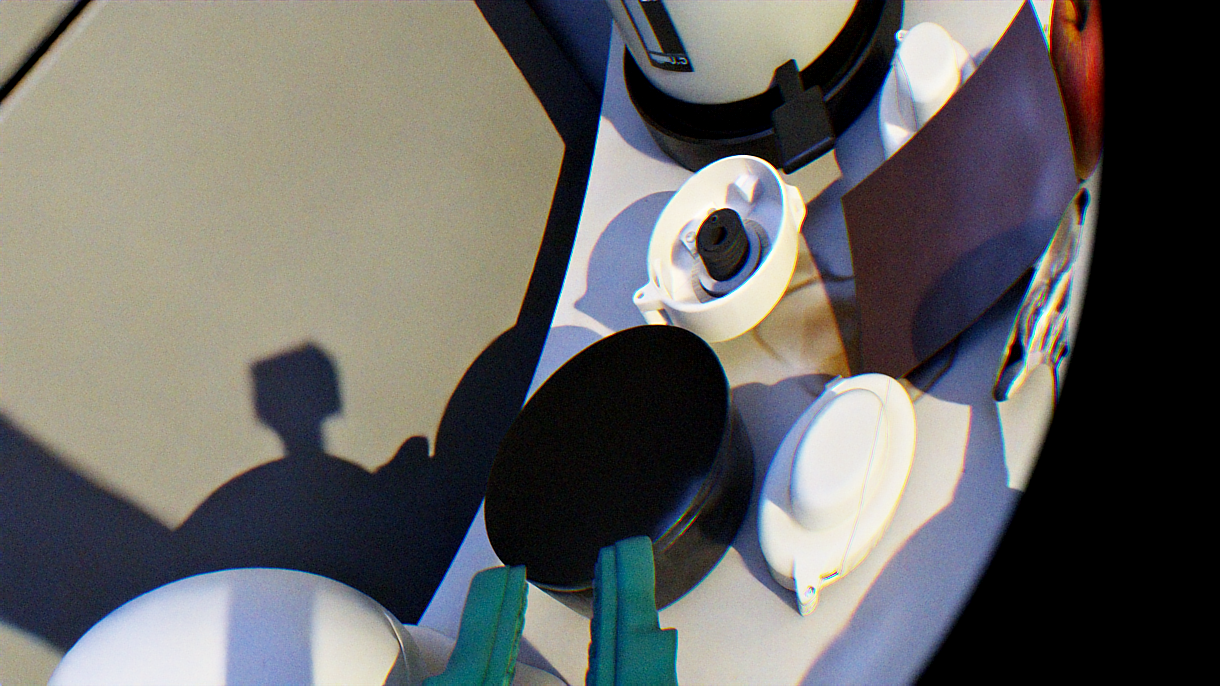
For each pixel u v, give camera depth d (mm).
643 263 233
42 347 244
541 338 344
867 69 140
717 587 102
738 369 154
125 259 265
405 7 365
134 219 271
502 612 86
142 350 257
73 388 243
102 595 222
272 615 103
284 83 317
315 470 268
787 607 69
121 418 246
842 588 52
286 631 98
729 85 196
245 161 297
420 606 267
